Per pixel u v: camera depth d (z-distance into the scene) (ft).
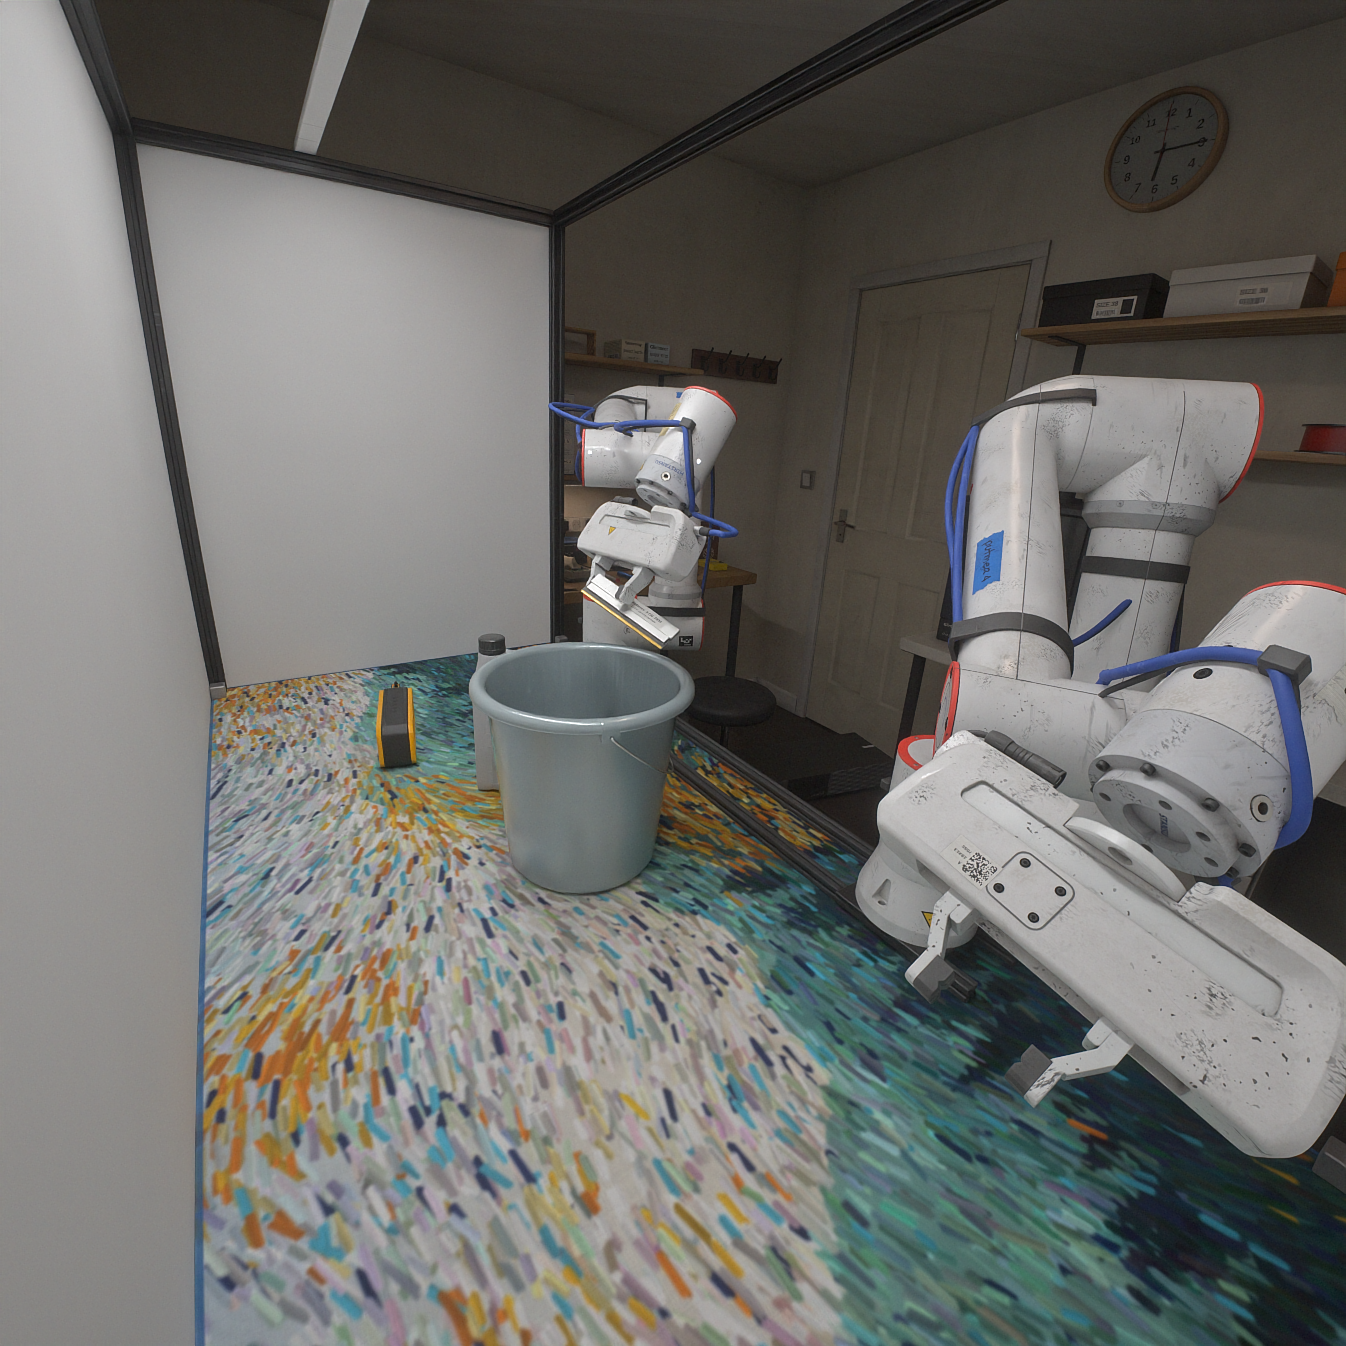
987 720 1.329
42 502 1.335
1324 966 0.740
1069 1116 1.850
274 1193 1.552
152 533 2.856
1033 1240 1.537
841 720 10.142
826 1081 1.937
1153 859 0.875
